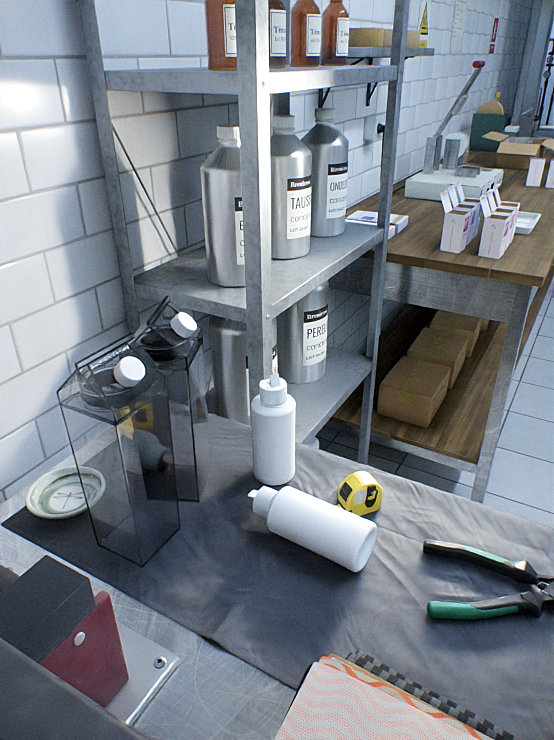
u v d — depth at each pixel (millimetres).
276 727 481
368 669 517
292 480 756
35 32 881
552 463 2199
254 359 1059
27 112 901
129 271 1122
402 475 2138
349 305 2406
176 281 1142
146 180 1169
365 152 2153
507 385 1653
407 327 2706
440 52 2655
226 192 1016
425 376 2040
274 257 1260
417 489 737
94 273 1107
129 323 1191
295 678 516
